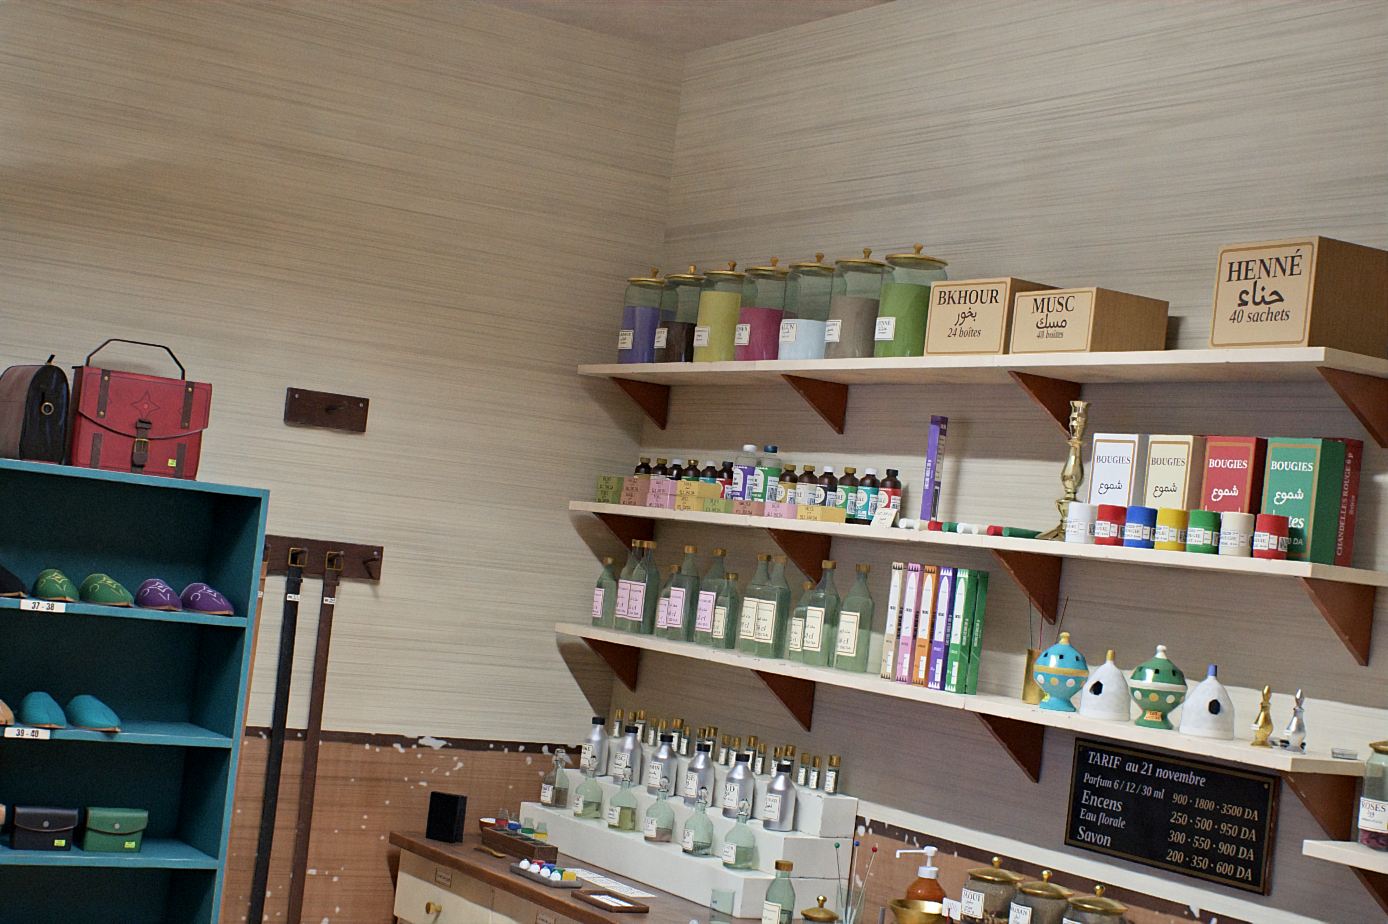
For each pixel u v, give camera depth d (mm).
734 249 5388
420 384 5342
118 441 4789
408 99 5305
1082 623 4194
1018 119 4526
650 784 5108
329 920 5260
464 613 5420
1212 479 3755
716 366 4959
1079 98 4373
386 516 5306
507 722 5489
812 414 5028
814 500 4902
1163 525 3752
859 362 4500
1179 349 4058
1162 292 4113
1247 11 4010
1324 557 3579
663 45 5633
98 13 4916
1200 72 4094
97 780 4955
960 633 4239
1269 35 3957
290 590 5130
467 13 5378
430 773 5385
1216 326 3705
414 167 5318
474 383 5416
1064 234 4365
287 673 5130
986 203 4583
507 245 5451
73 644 4918
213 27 5052
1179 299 4073
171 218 5014
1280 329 3572
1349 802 3590
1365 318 3573
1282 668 3762
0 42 4808
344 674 5262
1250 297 3641
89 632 4936
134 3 4957
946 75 4748
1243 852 3768
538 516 5517
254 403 5128
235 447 5107
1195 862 3858
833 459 4939
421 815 5375
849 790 4750
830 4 5033
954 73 4725
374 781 5309
